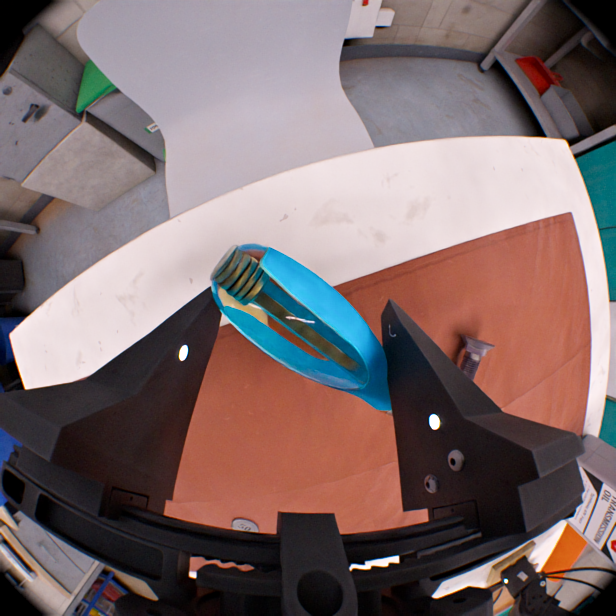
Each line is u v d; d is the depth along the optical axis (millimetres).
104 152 567
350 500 177
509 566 187
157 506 51
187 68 273
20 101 175
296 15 221
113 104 410
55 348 167
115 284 163
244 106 400
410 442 74
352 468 174
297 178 157
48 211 852
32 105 214
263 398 169
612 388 641
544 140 150
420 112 832
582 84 450
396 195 158
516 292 163
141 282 163
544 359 168
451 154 155
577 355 169
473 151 154
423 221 160
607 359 171
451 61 791
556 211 157
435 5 428
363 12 457
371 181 157
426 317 165
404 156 156
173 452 64
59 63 223
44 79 199
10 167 313
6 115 169
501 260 161
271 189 158
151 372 50
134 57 200
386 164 156
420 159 156
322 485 175
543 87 602
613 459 115
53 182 517
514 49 583
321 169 157
